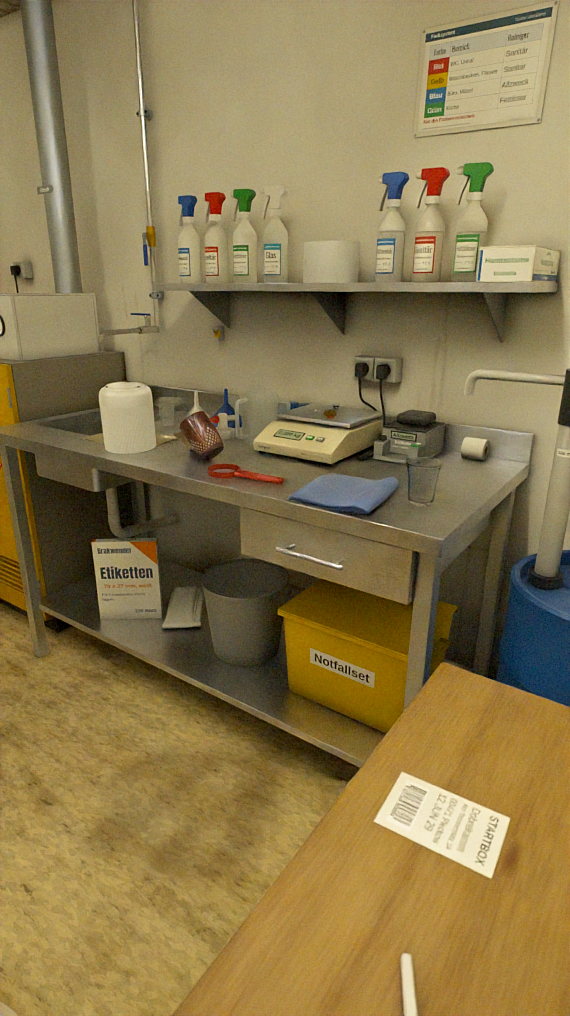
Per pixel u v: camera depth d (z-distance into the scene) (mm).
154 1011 1177
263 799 1665
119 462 1625
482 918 499
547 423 1570
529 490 1647
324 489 1359
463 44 1431
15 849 1516
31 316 2122
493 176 1478
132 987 1217
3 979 1231
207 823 1590
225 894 1404
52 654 2322
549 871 539
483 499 1338
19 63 2312
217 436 1613
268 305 1968
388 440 1643
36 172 2432
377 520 1216
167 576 2457
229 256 2002
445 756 671
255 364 2068
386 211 1656
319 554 1321
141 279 2265
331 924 494
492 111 1436
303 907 508
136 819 1602
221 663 1889
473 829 580
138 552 2051
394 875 535
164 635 2040
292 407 1947
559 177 1399
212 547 2464
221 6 1764
